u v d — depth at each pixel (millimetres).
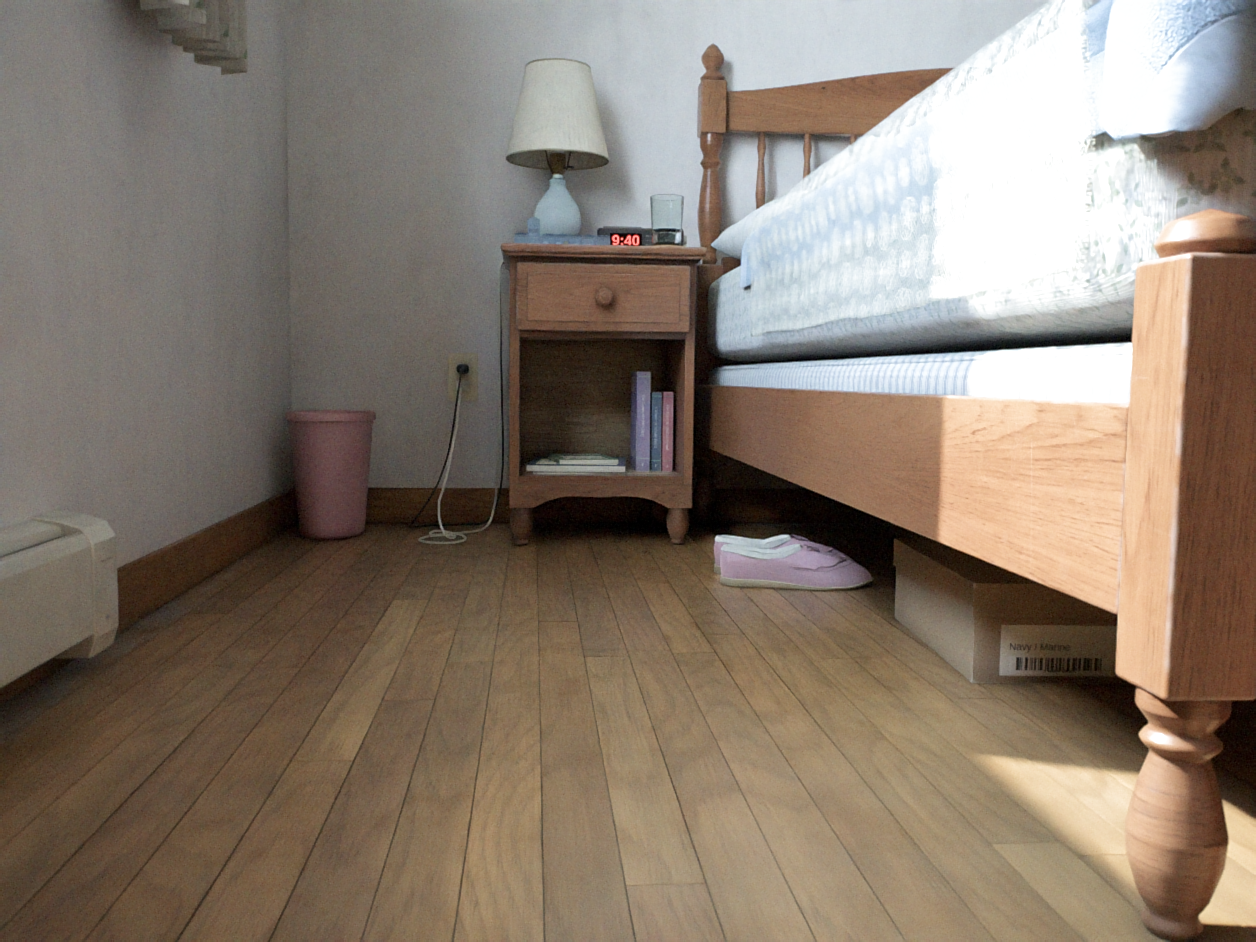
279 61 2463
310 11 2523
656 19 2592
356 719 1130
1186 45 673
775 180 2649
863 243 1332
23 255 1234
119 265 1517
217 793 928
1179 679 669
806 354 1837
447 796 926
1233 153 713
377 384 2608
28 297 1246
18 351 1222
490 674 1305
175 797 919
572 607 1691
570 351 2614
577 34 2579
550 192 2453
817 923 718
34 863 794
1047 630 1289
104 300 1465
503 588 1851
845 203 1311
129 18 1555
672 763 1011
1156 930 704
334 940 690
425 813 889
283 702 1186
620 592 1814
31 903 735
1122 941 701
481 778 968
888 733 1105
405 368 2610
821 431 1468
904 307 1121
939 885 774
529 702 1195
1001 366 962
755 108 2568
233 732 1086
